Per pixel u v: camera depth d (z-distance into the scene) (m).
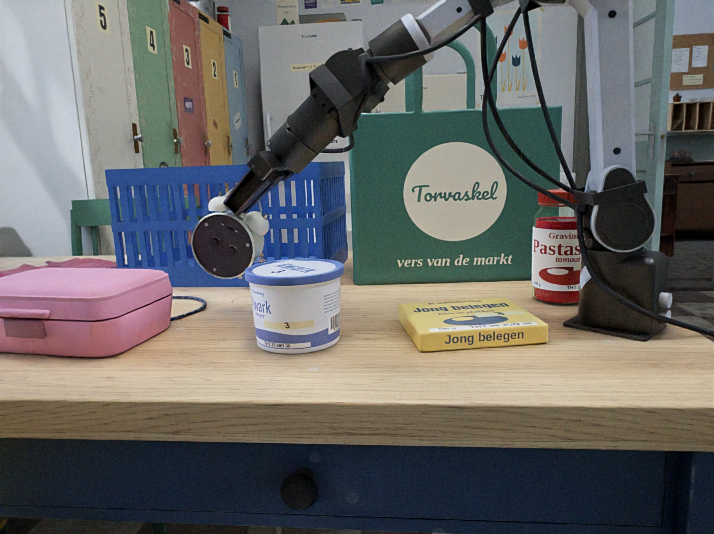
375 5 3.593
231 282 0.896
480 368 0.513
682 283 3.946
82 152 1.573
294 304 0.556
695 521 0.458
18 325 0.581
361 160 0.842
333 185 0.973
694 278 4.085
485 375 0.496
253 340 0.620
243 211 0.722
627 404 0.430
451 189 0.846
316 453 0.505
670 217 4.904
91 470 0.533
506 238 0.856
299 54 3.066
